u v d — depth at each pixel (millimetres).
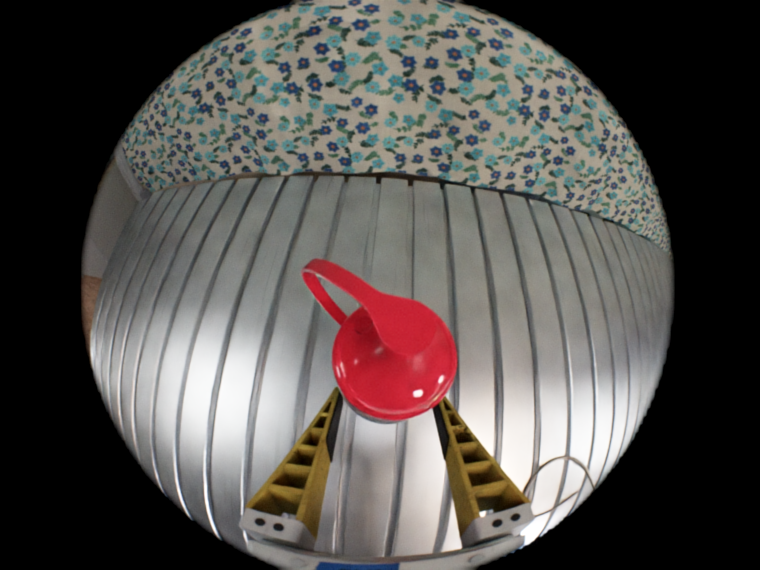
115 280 277
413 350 62
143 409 195
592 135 220
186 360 233
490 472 94
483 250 317
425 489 183
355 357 95
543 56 147
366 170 362
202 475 173
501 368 237
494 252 302
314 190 347
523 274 293
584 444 187
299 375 232
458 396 225
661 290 282
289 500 84
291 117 282
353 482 187
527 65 172
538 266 294
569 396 221
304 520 69
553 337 250
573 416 206
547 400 218
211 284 283
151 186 361
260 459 192
